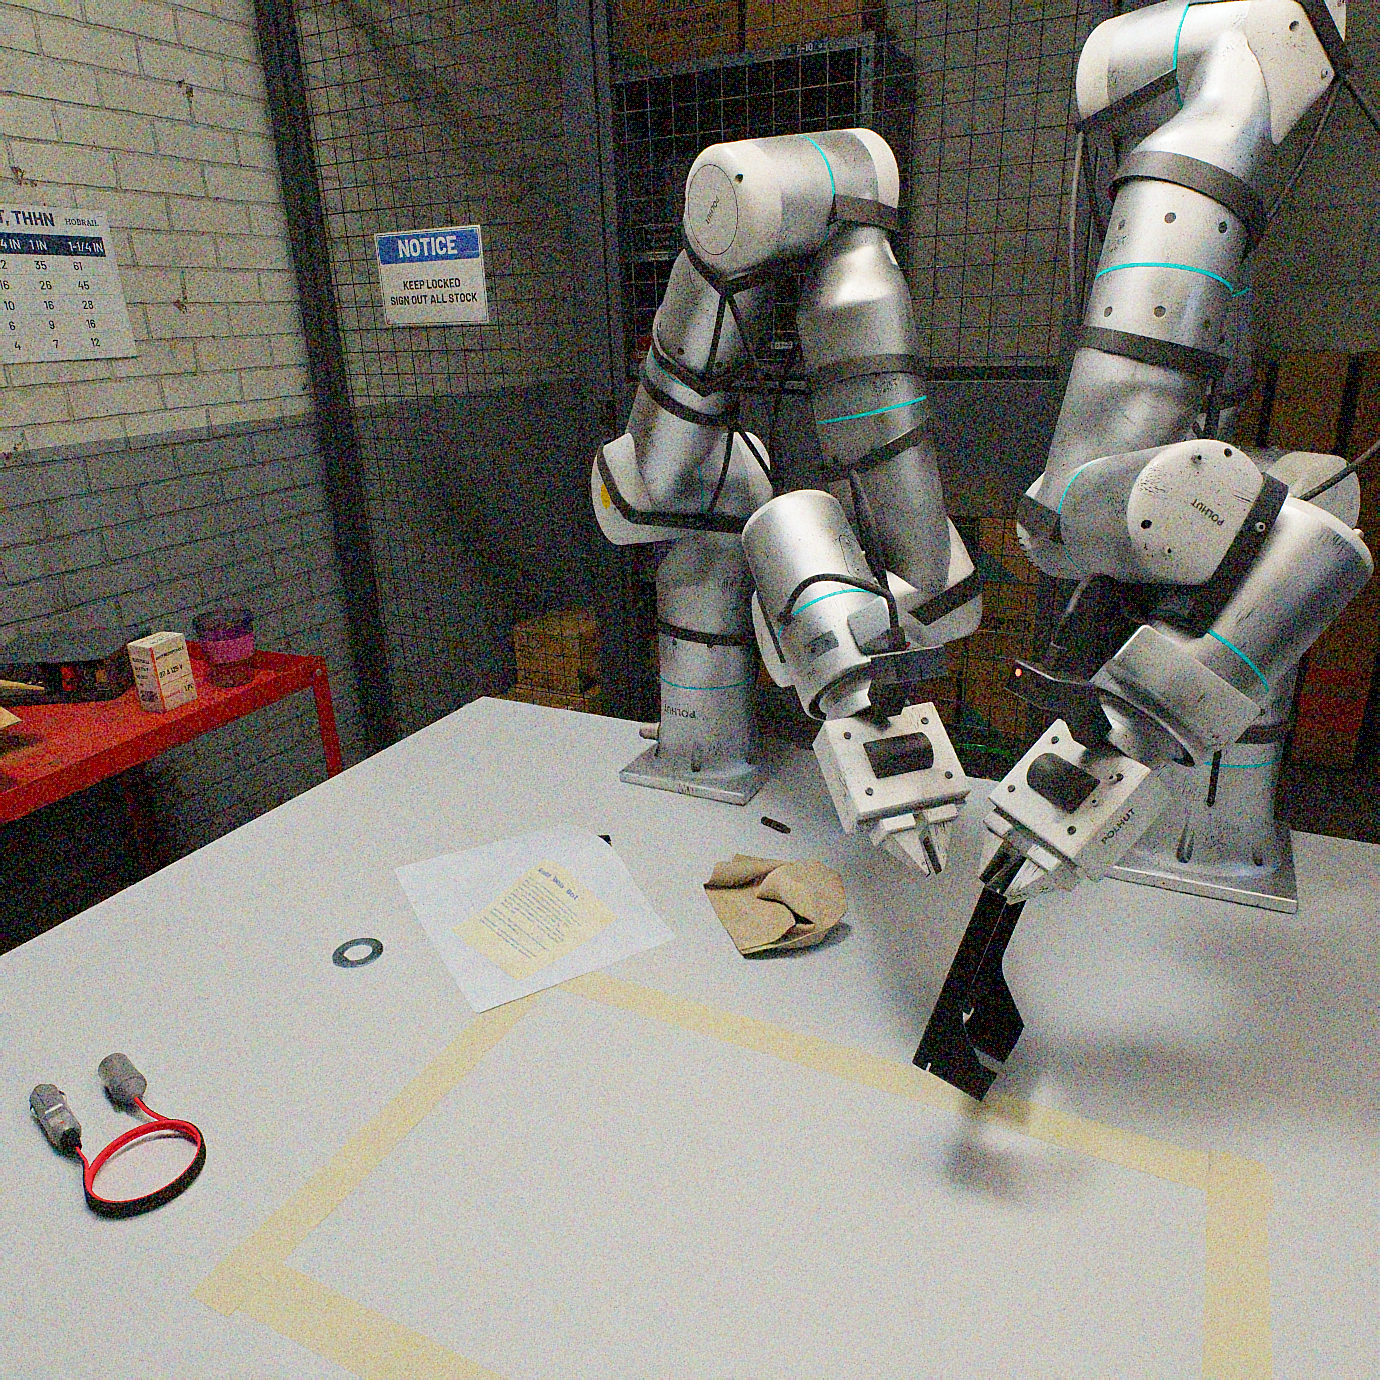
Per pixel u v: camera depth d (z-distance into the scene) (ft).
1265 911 3.310
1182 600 2.404
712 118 11.645
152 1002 3.064
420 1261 2.187
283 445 8.251
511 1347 1.997
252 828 4.106
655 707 12.617
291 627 8.565
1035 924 3.286
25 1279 2.179
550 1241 2.223
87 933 3.428
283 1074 2.749
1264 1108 2.513
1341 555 2.295
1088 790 2.377
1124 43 2.733
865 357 2.909
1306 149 2.627
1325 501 2.989
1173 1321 2.000
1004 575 10.767
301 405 8.364
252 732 8.337
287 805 4.292
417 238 7.423
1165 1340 1.964
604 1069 2.724
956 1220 2.238
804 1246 2.189
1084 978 3.017
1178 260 2.518
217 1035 2.910
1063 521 2.611
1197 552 2.278
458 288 7.406
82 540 6.851
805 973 3.086
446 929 3.371
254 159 7.672
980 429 6.150
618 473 3.753
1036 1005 2.909
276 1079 2.731
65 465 6.684
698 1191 2.335
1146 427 2.612
